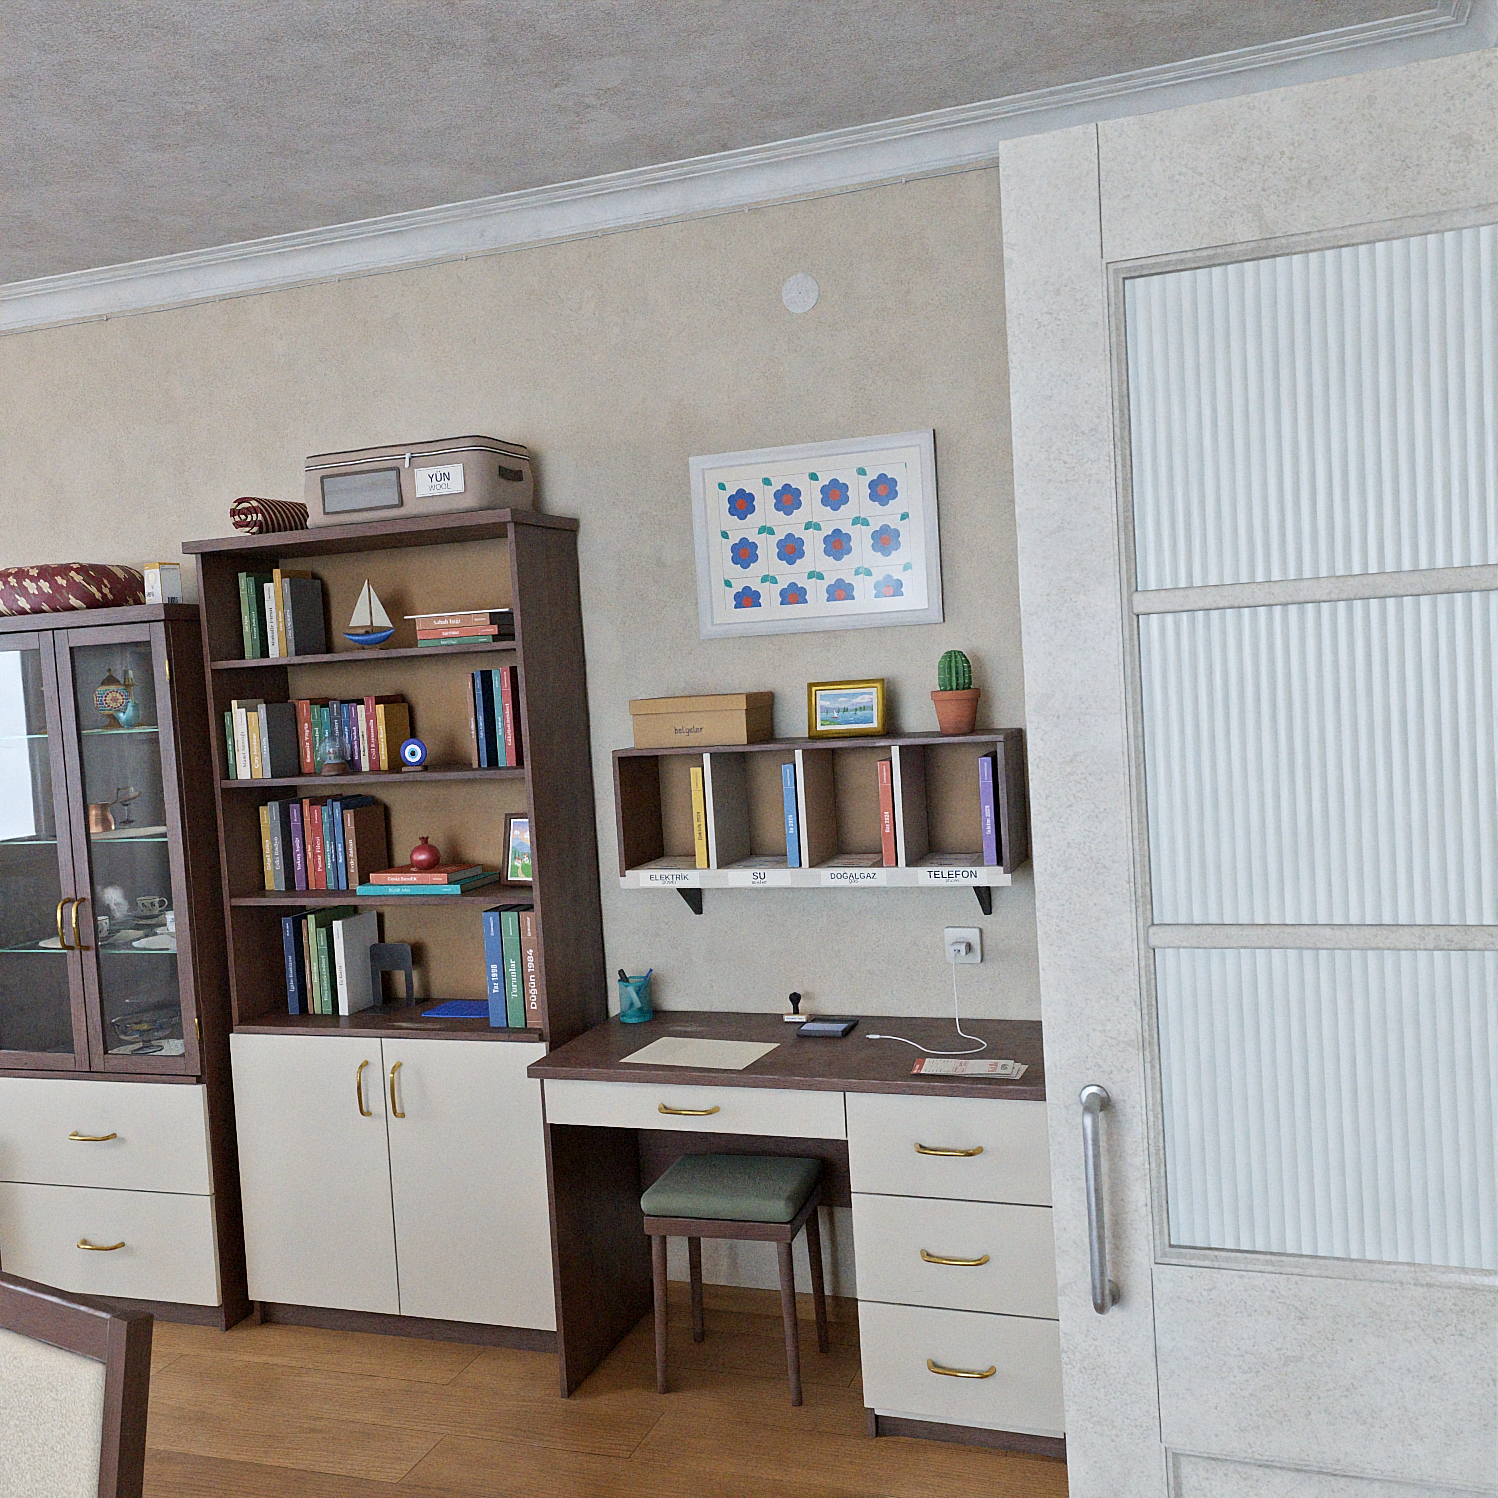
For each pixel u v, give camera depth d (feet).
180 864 12.174
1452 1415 4.650
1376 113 4.458
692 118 10.401
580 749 12.056
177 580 12.750
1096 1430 5.015
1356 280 4.555
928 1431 10.022
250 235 12.461
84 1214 12.782
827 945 11.677
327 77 9.367
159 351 13.459
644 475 11.924
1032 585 4.881
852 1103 9.907
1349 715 4.643
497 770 11.372
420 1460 10.189
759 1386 10.892
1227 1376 4.863
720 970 12.009
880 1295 9.937
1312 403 4.621
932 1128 9.729
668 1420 10.491
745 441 11.609
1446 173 4.409
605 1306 11.527
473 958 12.703
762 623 11.616
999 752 10.311
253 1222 12.381
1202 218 4.634
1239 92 10.160
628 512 11.996
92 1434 5.335
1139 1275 4.930
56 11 8.320
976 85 10.140
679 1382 11.029
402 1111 11.801
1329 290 4.581
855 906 11.574
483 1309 11.671
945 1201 9.734
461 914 12.713
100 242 12.445
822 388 11.365
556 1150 10.864
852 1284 11.812
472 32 8.839
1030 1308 9.591
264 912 12.725
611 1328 11.612
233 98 9.617
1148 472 4.787
